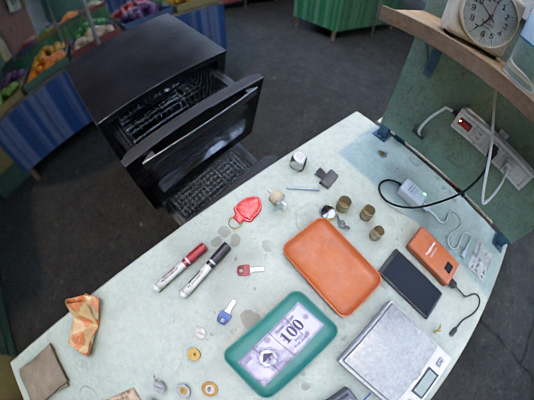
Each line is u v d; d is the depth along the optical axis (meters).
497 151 0.363
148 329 0.376
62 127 1.383
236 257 0.467
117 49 0.761
